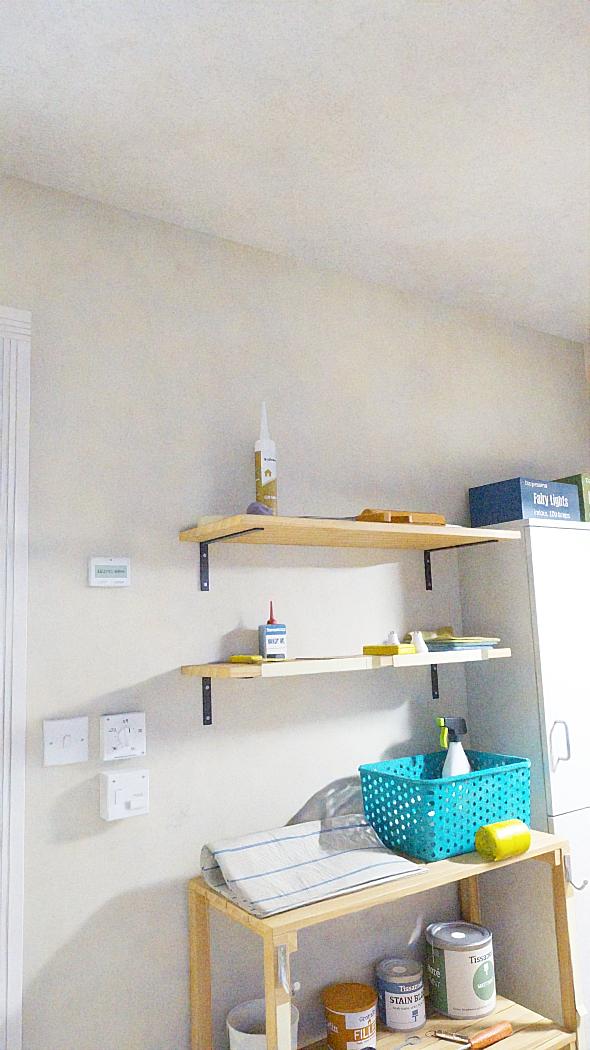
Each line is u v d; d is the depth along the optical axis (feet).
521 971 6.156
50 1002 4.510
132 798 4.805
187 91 4.347
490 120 4.700
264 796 5.506
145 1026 4.804
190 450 5.552
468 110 4.600
